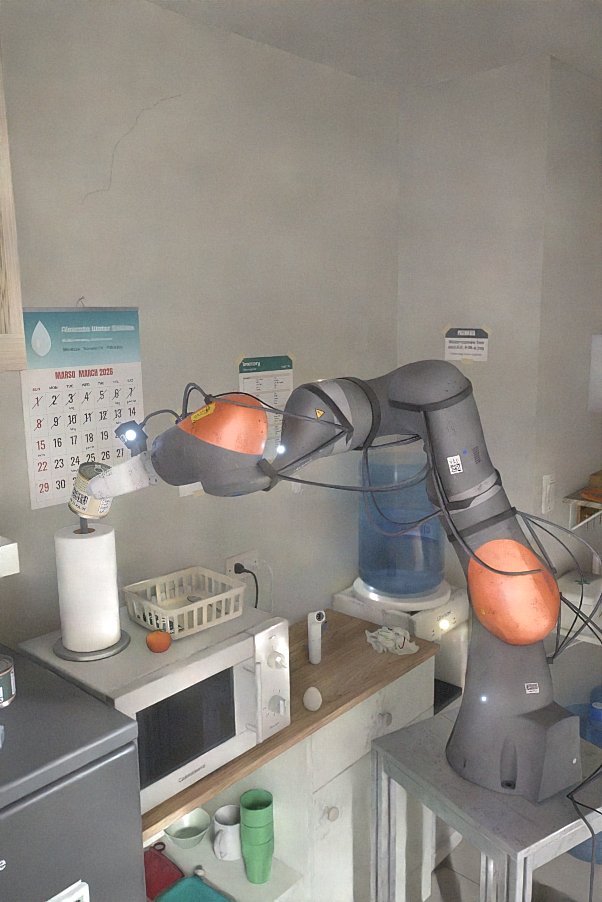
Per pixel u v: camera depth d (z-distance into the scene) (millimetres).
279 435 2132
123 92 1641
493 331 2279
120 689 1315
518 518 2314
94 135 1600
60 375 1596
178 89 1748
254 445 1223
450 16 1771
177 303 1812
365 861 1917
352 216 2272
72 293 1601
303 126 2072
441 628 2245
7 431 1525
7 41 1441
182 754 1430
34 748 1014
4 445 1523
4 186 1144
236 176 1909
